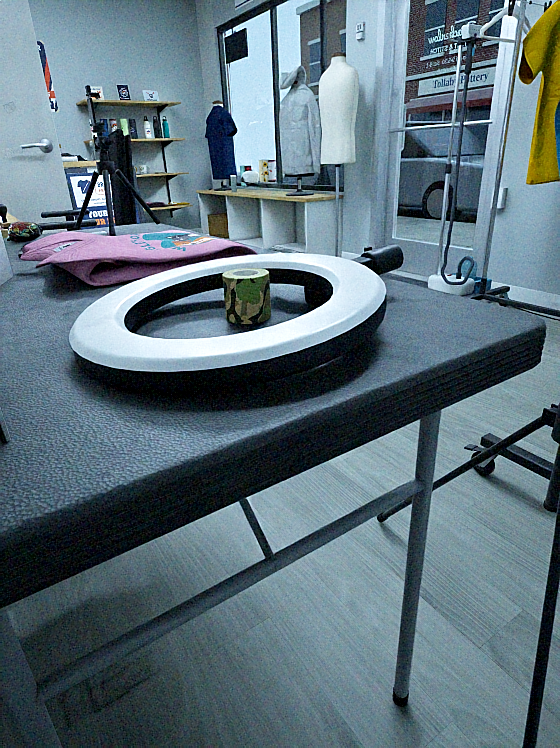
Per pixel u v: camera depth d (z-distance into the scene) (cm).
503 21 272.3
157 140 519.7
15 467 28.1
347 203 407.2
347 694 86.1
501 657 91.3
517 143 275.2
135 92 522.4
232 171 518.4
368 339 45.1
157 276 55.8
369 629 97.7
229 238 520.6
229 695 86.8
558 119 192.4
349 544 119.2
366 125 366.7
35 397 36.5
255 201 521.9
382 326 48.4
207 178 599.3
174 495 28.1
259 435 30.6
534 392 189.0
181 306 57.8
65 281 72.7
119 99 503.6
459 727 80.5
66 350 45.5
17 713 38.7
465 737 79.1
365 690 86.7
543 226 275.2
